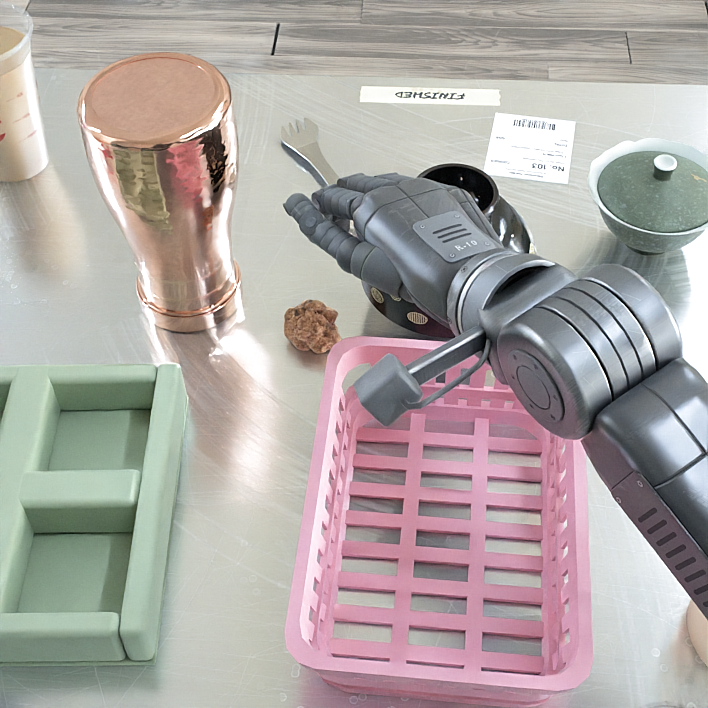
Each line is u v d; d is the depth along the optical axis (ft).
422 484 2.479
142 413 2.608
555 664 2.140
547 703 2.146
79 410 2.617
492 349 1.933
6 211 3.094
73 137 3.300
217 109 2.360
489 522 2.397
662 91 3.388
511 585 2.312
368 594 2.305
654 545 1.797
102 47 8.448
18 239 3.020
